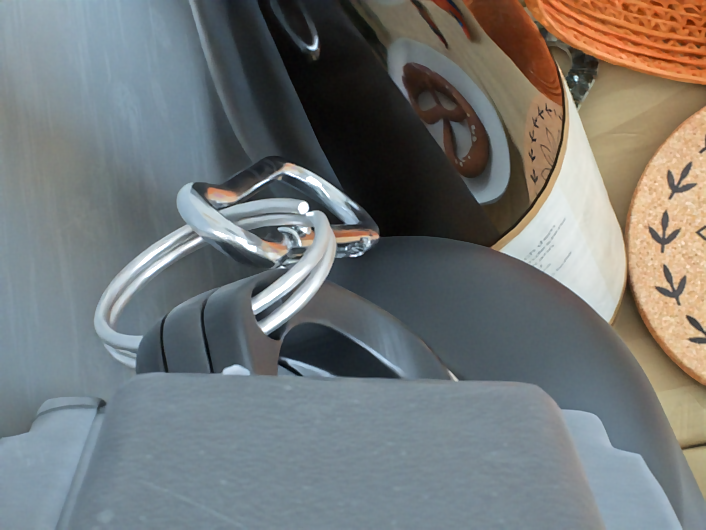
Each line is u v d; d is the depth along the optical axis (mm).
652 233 426
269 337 159
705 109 431
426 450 89
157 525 79
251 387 97
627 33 434
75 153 390
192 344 154
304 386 98
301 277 163
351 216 232
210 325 155
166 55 488
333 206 234
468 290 218
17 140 356
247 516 80
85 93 407
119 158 421
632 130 444
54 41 395
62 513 139
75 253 374
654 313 420
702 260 420
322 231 169
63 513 139
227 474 85
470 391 98
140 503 81
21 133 359
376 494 84
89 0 429
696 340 415
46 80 383
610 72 451
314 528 79
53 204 368
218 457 87
